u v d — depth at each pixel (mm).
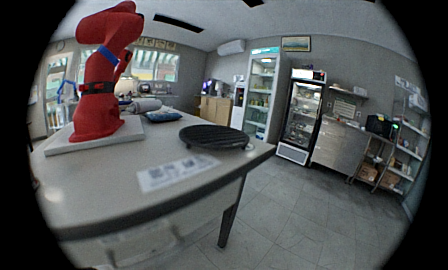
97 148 153
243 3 1174
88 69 131
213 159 212
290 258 432
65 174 56
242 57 2815
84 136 133
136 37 213
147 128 326
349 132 1110
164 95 2593
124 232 69
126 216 70
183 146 247
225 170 185
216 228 685
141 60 2351
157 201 102
